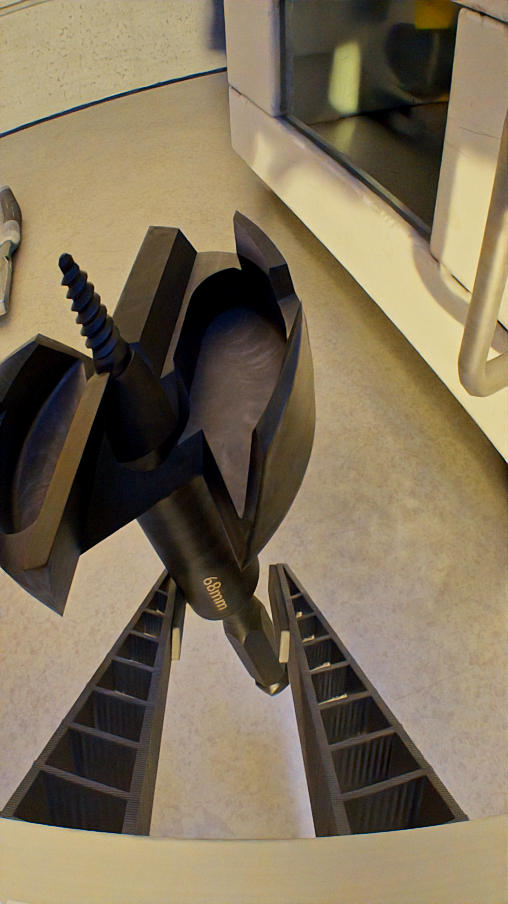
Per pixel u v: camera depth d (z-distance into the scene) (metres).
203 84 0.619
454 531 0.236
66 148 0.527
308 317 0.330
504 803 0.167
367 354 0.307
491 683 0.194
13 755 0.187
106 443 0.092
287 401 0.074
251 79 0.340
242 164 0.466
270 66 0.311
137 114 0.569
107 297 0.355
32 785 0.065
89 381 0.089
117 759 0.075
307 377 0.082
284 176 0.340
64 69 0.597
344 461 0.263
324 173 0.292
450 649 0.204
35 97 0.600
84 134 0.546
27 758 0.187
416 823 0.071
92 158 0.502
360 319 0.326
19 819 0.059
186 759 0.186
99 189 0.457
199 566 0.111
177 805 0.177
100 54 0.605
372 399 0.286
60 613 0.084
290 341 0.079
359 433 0.273
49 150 0.529
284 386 0.075
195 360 0.104
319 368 0.302
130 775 0.075
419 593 0.220
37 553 0.070
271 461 0.074
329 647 0.108
